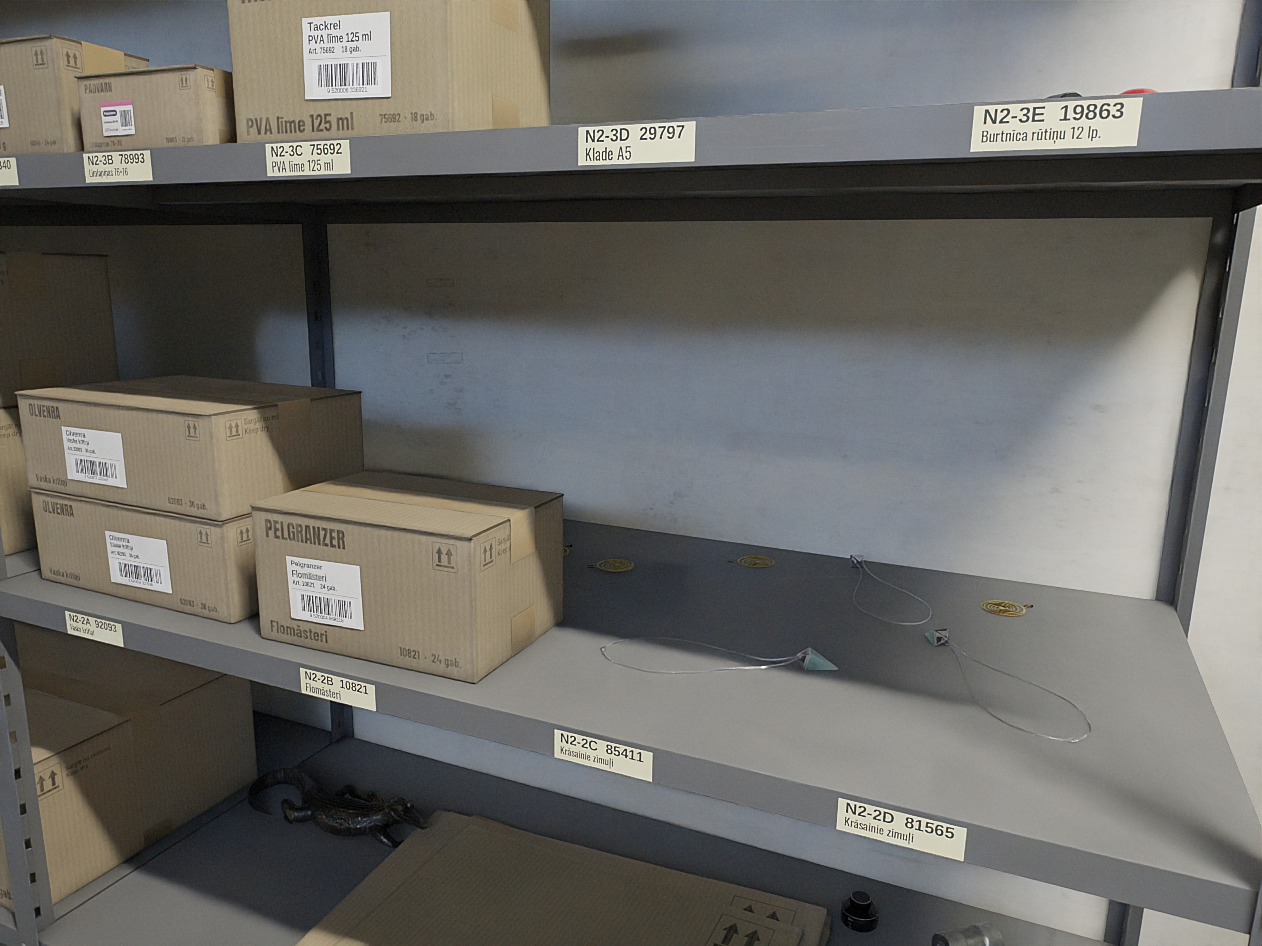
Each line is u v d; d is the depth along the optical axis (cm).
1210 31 98.3
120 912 123.0
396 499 93.2
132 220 167.7
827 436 123.7
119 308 174.9
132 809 133.5
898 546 122.7
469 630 83.3
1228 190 99.6
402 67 75.0
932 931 122.2
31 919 116.6
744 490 130.1
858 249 117.4
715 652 92.6
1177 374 105.7
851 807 67.3
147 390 108.2
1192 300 103.7
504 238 138.1
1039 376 111.6
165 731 137.5
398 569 85.1
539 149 67.7
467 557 81.8
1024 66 106.0
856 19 112.3
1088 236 106.6
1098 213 105.0
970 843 64.5
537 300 137.8
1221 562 107.5
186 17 154.7
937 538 120.4
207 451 93.5
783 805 70.0
